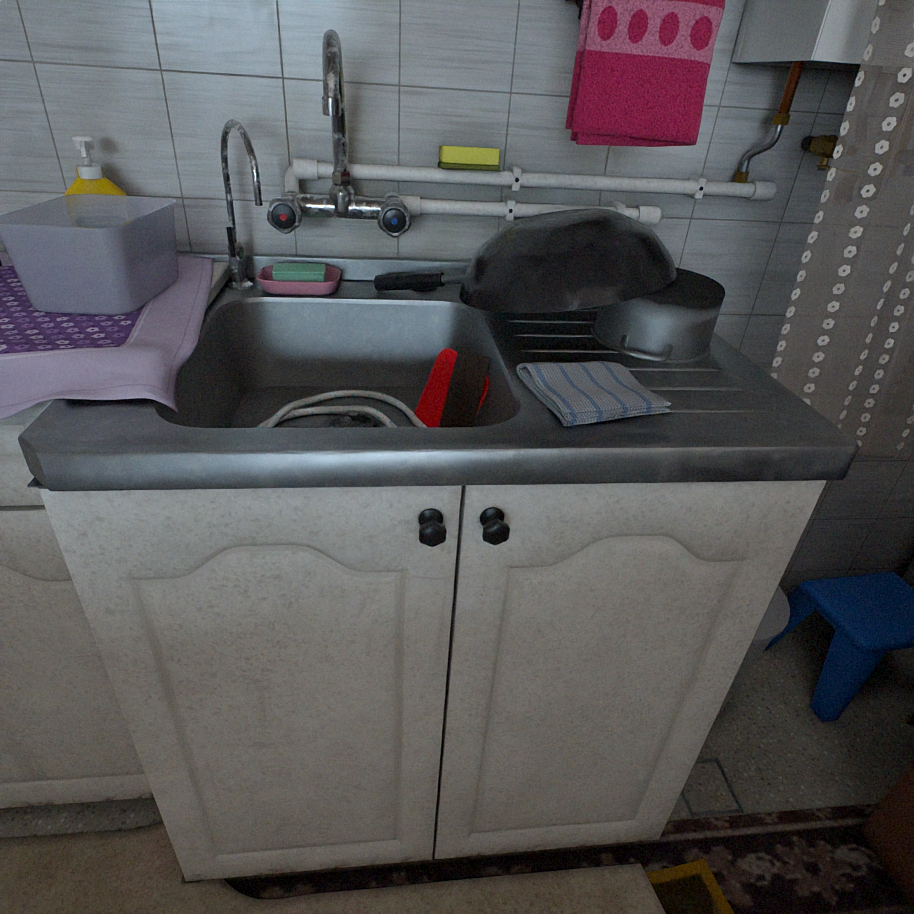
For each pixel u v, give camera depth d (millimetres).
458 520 630
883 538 1498
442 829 961
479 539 645
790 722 1332
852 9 717
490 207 948
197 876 958
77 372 624
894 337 901
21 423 672
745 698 1378
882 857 1087
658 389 712
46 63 823
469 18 846
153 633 674
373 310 946
